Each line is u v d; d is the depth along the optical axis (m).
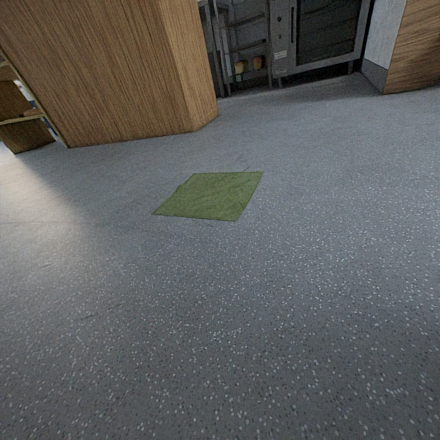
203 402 0.254
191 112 1.407
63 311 0.412
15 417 0.289
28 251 0.622
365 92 1.366
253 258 0.421
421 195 0.469
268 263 0.404
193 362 0.291
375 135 0.785
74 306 0.416
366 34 1.992
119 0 1.152
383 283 0.326
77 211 0.783
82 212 0.767
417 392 0.228
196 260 0.450
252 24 2.709
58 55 1.466
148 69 1.309
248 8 2.638
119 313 0.381
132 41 1.246
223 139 1.158
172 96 1.359
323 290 0.336
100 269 0.490
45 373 0.324
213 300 0.363
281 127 1.120
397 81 1.168
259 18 2.402
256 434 0.225
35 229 0.732
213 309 0.350
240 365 0.277
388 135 0.761
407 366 0.245
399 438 0.207
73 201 0.874
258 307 0.336
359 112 1.053
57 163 1.556
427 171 0.537
